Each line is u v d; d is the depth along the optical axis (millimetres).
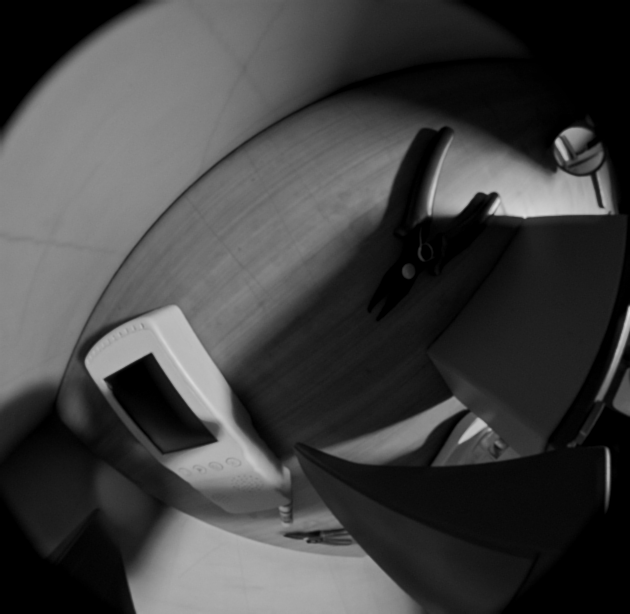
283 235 91
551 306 59
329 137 79
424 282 105
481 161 87
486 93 69
